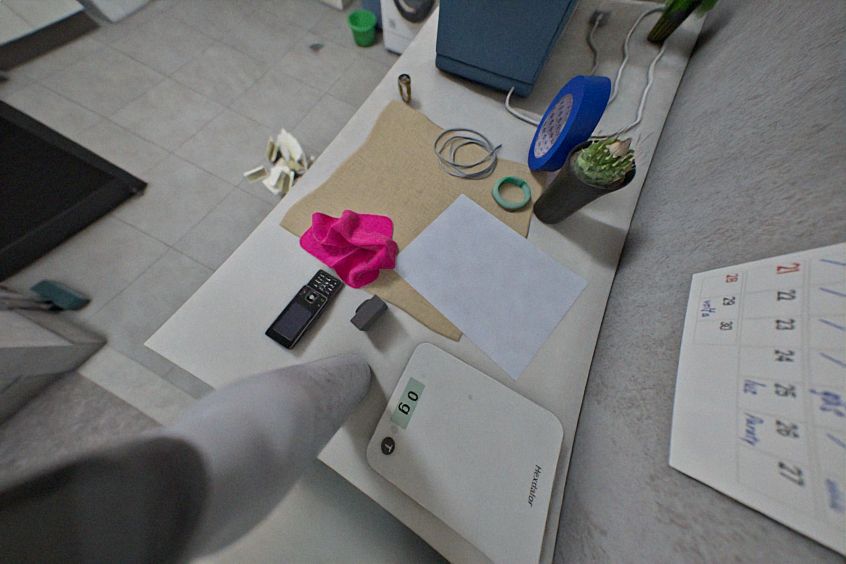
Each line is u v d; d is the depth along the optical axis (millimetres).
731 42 397
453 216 366
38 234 1267
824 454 140
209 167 1537
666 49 488
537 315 312
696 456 176
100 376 1121
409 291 324
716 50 420
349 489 282
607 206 372
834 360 150
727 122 311
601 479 226
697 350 203
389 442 246
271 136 1635
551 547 237
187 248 1341
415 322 310
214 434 81
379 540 244
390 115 442
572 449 266
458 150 413
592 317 312
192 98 1736
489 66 429
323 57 1913
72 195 1288
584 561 214
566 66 482
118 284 1268
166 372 1122
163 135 1617
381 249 307
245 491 85
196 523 68
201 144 1600
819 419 145
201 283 1270
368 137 421
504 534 226
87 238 1356
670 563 171
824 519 133
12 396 1048
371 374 287
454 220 364
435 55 499
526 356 294
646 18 519
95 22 1950
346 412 174
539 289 325
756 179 242
